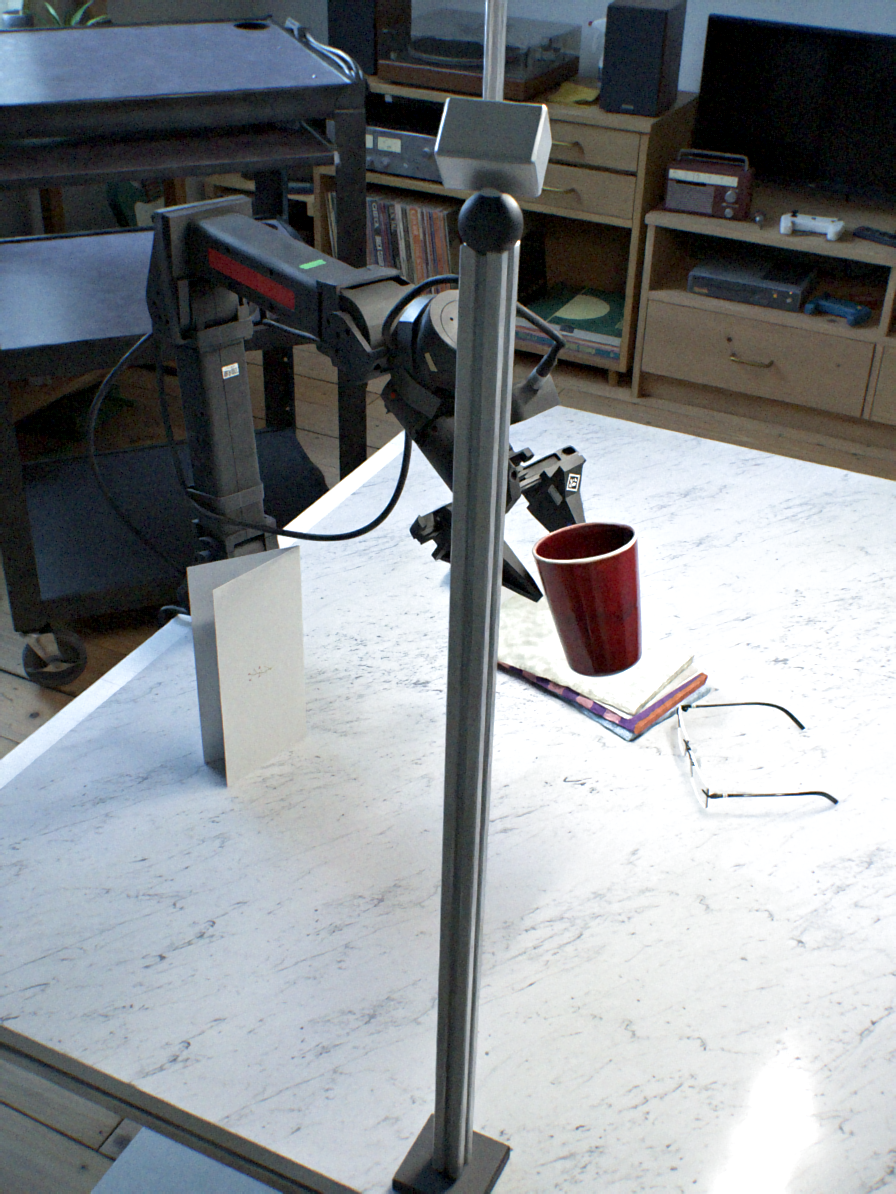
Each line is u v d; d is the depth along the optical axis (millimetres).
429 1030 1048
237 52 2445
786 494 1777
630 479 1800
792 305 3538
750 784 1297
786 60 3465
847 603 1564
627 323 3721
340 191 2333
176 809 1248
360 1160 954
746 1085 1014
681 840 1231
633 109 3481
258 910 1147
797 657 1473
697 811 1264
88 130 2146
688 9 3683
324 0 4137
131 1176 1519
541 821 1247
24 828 1222
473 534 677
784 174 3596
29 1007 1057
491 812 1255
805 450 3573
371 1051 1031
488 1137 958
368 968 1098
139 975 1086
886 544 1677
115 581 2601
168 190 3379
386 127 3816
